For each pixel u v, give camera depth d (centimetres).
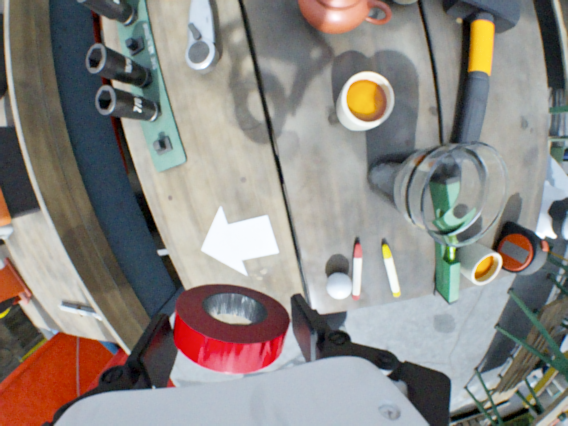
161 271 44.3
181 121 25.7
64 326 39.9
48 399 32.5
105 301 27.5
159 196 29.9
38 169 19.6
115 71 17.5
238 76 23.3
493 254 22.3
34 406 28.1
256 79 23.6
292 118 24.6
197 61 19.8
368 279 31.7
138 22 20.5
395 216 27.7
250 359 8.7
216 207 29.7
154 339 8.0
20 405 25.1
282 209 28.9
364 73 17.3
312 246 30.5
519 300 106.4
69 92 24.9
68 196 24.2
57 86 21.6
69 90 24.8
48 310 38.7
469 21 16.3
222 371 8.3
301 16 20.1
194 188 29.0
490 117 21.3
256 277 33.4
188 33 19.1
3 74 16.4
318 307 34.5
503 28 15.3
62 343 45.2
